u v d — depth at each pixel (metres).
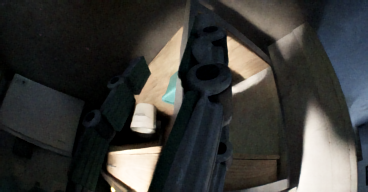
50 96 1.663
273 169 0.577
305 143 0.587
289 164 0.599
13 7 0.568
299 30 0.762
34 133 1.358
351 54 0.839
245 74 0.944
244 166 0.477
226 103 0.052
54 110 1.647
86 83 1.586
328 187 0.402
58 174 1.809
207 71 0.050
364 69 0.941
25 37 0.872
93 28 0.897
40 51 1.065
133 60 0.131
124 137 2.695
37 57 1.142
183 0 0.736
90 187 0.069
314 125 0.577
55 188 1.661
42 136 1.423
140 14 0.820
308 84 0.663
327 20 0.667
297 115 0.673
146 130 1.526
